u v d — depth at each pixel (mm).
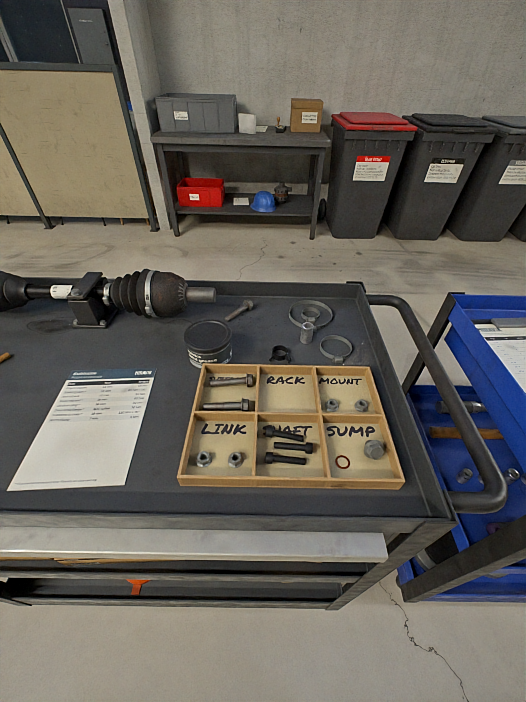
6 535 367
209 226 3116
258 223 3196
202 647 901
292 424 468
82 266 2488
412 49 2522
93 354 574
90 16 4094
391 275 2477
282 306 696
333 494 398
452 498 371
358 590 635
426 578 763
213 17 2407
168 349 588
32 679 848
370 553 361
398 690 846
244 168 3137
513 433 558
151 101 2495
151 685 845
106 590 835
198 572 598
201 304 696
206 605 837
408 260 2669
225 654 891
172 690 839
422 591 780
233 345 600
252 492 398
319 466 421
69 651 889
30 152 2559
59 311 667
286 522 347
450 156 2450
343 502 391
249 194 3187
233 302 704
